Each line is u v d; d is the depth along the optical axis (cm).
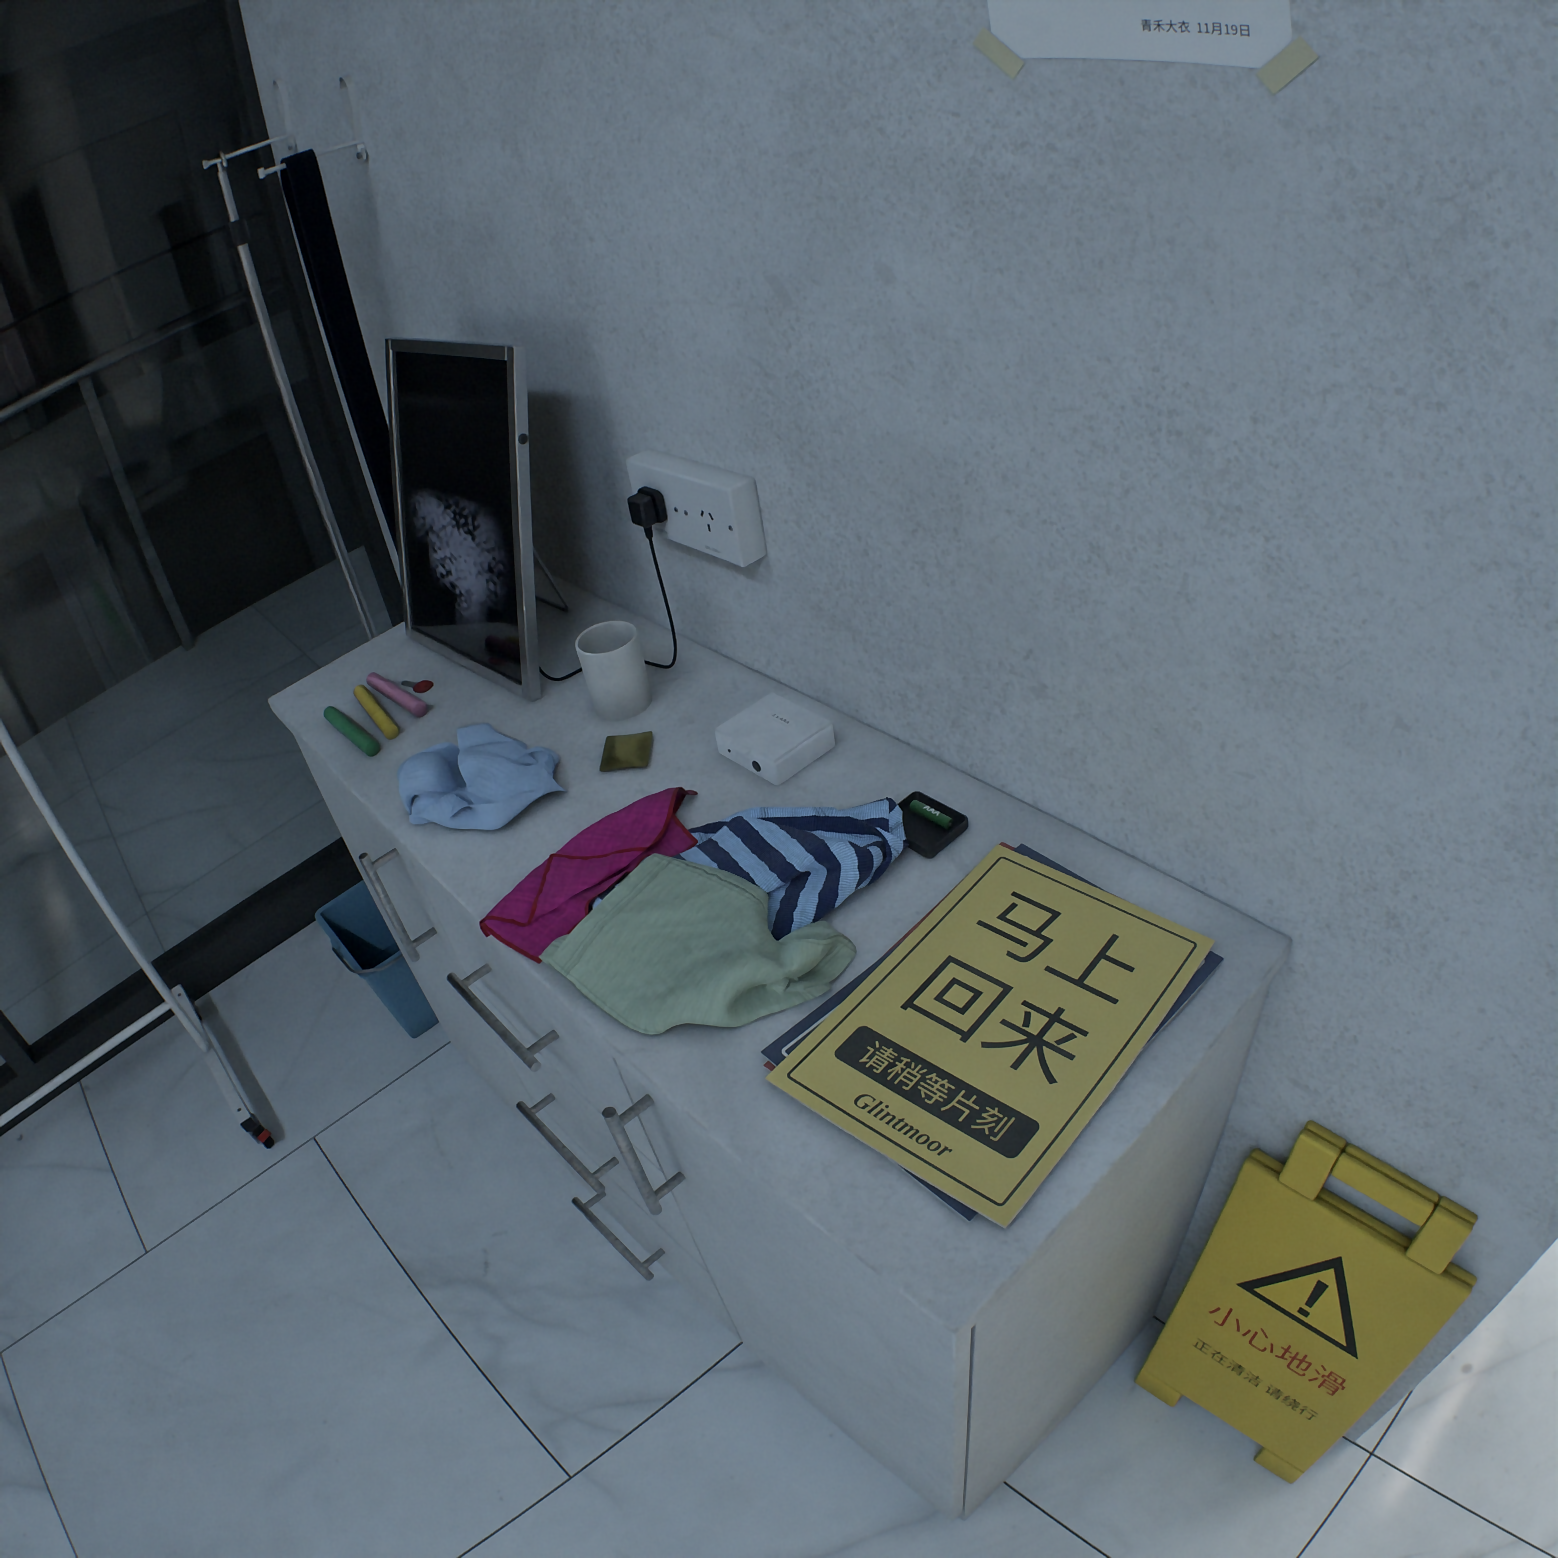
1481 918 63.9
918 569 91.9
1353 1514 98.2
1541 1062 63.9
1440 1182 77.4
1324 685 66.3
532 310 115.5
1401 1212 79.2
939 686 98.2
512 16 88.1
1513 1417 100.7
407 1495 119.6
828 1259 74.5
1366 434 54.6
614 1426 127.6
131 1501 115.2
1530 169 37.8
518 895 94.9
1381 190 45.2
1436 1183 77.9
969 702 96.1
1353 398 54.0
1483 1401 104.3
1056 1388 102.2
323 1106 177.8
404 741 119.5
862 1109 73.1
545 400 124.1
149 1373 134.3
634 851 96.5
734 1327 126.3
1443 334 47.3
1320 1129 86.1
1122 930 82.1
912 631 97.0
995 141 62.1
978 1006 78.7
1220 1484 107.2
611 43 81.4
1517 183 38.8
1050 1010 77.2
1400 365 50.5
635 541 125.7
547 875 96.5
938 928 85.4
